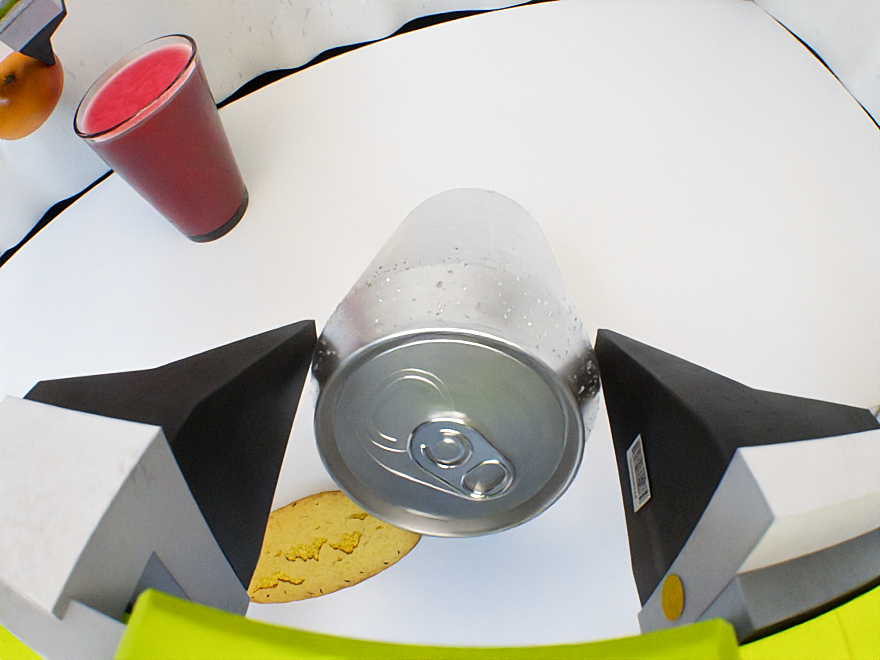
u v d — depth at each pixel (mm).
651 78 384
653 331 294
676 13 443
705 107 374
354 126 350
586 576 242
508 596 239
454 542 250
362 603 236
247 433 70
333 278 304
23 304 298
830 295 307
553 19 413
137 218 323
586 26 411
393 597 238
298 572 222
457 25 403
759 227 326
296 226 317
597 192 330
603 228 319
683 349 289
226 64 339
